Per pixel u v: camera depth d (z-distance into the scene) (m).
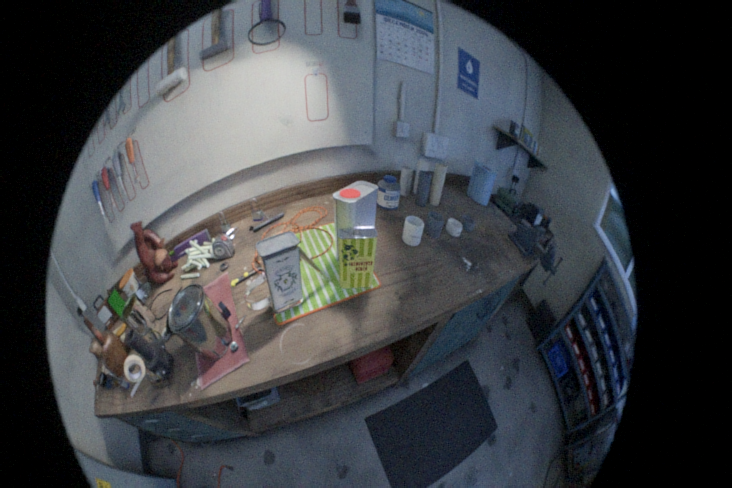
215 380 0.365
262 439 1.047
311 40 0.235
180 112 0.255
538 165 0.727
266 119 0.443
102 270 0.398
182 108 0.248
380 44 0.284
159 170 0.358
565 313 0.944
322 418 1.137
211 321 0.343
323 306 0.463
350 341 0.419
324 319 0.449
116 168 0.182
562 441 0.628
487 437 0.945
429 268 0.530
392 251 0.566
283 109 0.436
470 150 0.755
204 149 0.417
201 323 0.314
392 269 0.527
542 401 0.958
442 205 0.749
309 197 0.758
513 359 1.236
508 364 1.220
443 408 1.117
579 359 0.648
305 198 0.755
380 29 0.215
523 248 0.591
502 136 0.627
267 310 0.465
